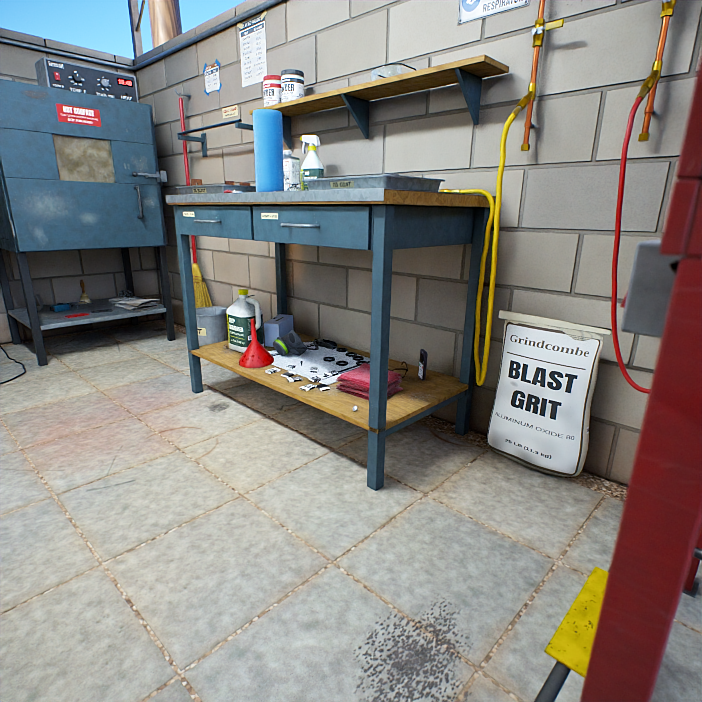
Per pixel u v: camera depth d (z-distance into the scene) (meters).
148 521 1.290
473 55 1.537
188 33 2.630
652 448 0.280
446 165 1.689
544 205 1.481
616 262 1.206
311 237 1.388
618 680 0.327
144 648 0.917
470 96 1.486
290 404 2.084
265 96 2.063
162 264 2.909
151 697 0.828
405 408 1.523
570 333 1.422
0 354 2.741
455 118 1.627
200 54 2.594
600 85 1.306
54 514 1.315
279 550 1.187
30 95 2.199
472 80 1.475
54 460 1.596
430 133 1.706
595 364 1.387
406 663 0.892
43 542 1.204
